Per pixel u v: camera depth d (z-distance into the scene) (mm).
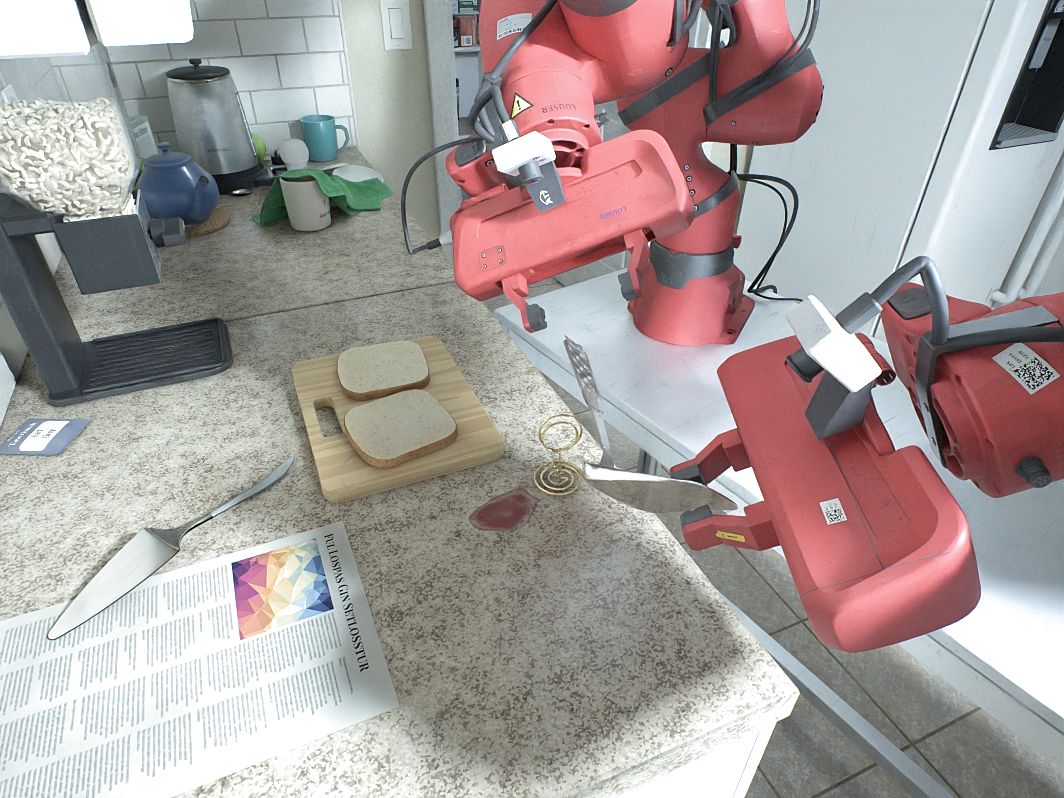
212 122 1385
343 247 1217
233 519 655
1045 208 1837
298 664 525
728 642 545
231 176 1449
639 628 555
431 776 457
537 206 519
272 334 954
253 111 1637
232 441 754
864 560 285
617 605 574
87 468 715
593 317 1063
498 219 551
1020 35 1456
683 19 540
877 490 310
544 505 673
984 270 1881
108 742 474
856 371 302
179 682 512
